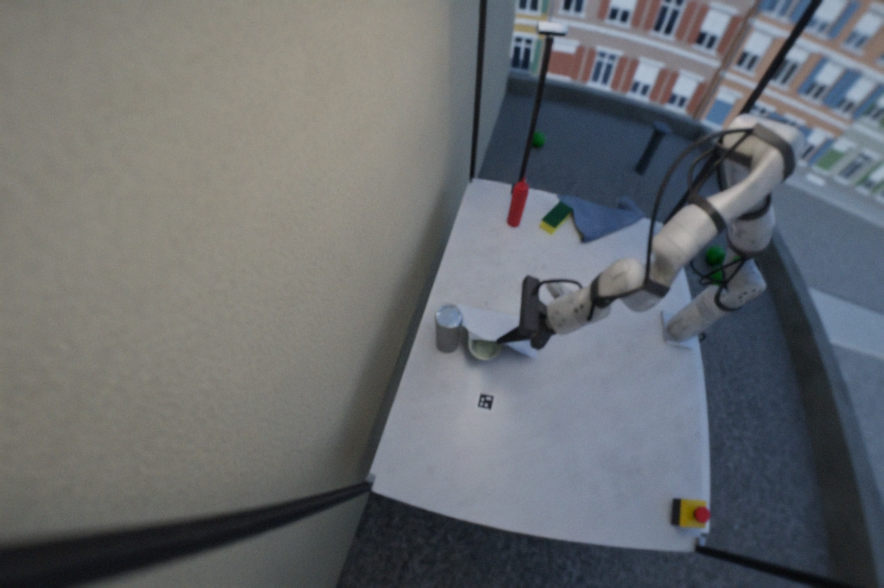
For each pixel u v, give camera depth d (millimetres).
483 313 803
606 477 584
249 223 296
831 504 791
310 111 334
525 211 1072
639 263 395
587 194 2241
